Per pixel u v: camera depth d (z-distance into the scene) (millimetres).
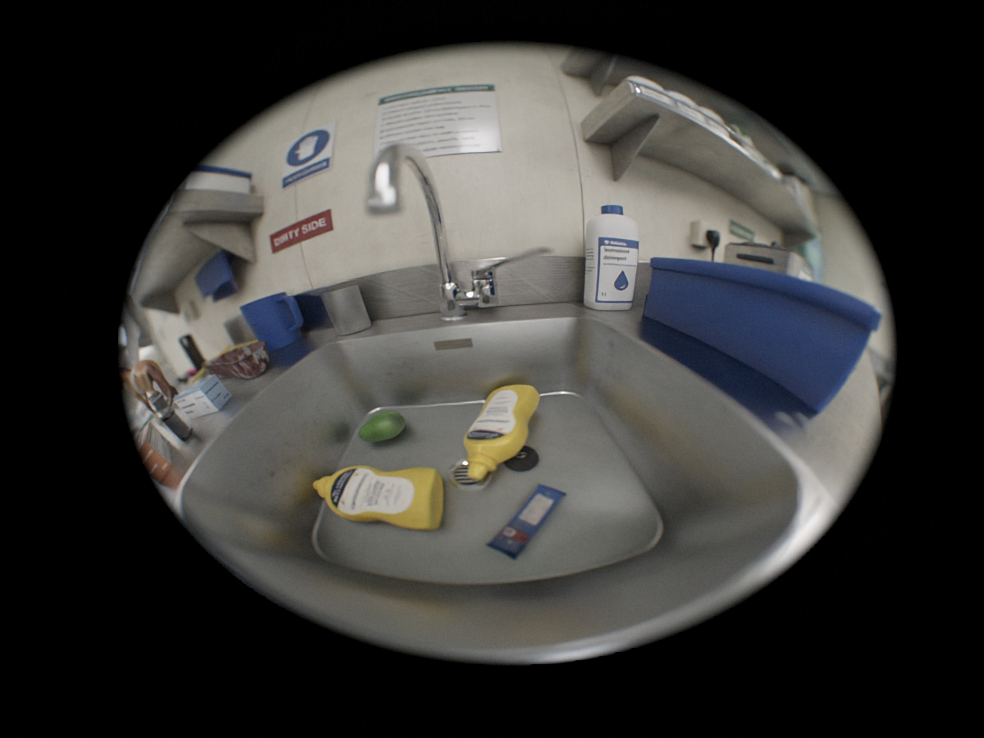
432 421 347
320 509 149
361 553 105
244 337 335
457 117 158
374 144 170
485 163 244
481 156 233
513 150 228
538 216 323
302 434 189
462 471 247
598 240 278
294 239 256
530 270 373
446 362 336
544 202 305
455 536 151
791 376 86
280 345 285
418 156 109
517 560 121
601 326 289
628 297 333
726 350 166
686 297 213
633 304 401
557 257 361
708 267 161
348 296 286
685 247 370
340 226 273
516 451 241
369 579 61
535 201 303
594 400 344
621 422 259
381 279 343
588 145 218
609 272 304
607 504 179
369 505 148
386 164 71
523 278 381
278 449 140
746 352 139
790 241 275
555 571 103
